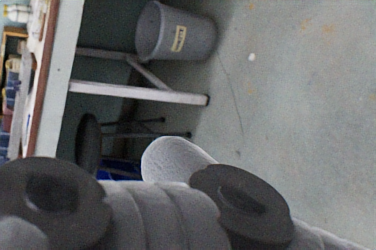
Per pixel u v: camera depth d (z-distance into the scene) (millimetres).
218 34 1567
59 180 65
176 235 62
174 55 1565
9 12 1757
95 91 1466
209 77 1595
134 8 2133
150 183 73
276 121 1207
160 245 60
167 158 116
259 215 69
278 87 1215
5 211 56
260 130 1271
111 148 2426
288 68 1184
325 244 67
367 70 938
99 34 2148
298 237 67
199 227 64
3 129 1829
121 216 61
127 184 71
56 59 1374
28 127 1477
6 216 55
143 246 59
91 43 2158
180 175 110
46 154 1502
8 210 56
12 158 1566
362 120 936
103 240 56
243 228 65
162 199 66
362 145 929
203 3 1706
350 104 971
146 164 122
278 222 69
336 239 69
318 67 1077
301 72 1133
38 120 1431
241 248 64
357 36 974
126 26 2161
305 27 1138
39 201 59
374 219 882
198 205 67
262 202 74
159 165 117
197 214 65
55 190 62
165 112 1940
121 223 60
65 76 1403
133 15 2146
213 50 1582
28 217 56
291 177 1126
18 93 1621
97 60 2200
